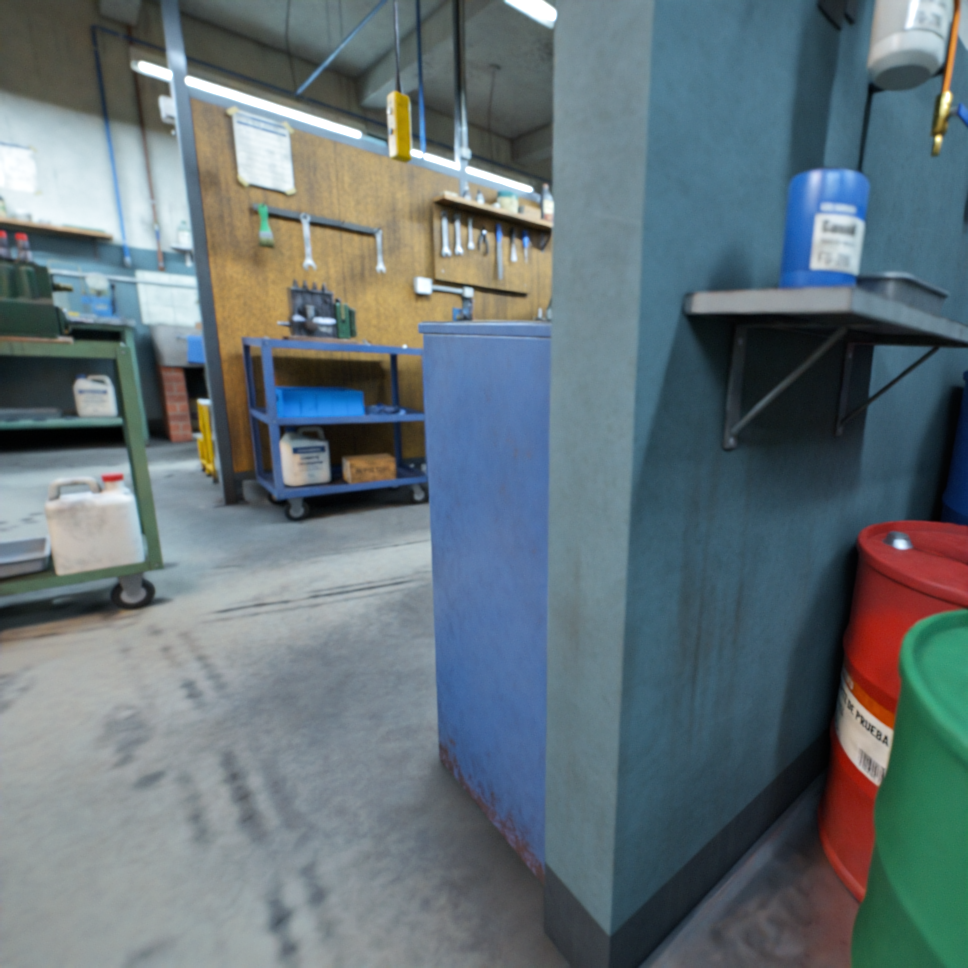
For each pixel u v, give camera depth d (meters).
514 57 4.391
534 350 0.725
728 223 0.596
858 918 0.654
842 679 0.970
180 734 1.170
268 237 2.576
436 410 0.955
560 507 0.657
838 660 1.105
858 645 0.897
